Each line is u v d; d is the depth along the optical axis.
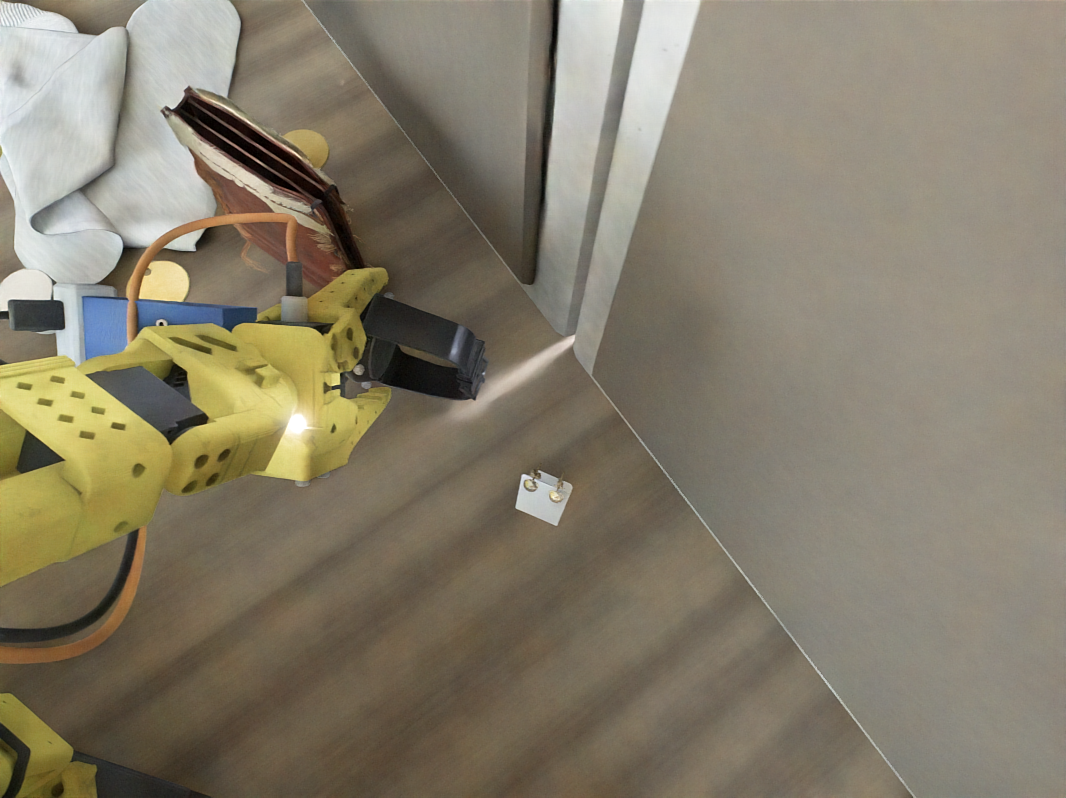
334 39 0.460
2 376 0.198
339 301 0.324
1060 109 0.113
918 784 0.316
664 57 0.205
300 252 0.385
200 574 0.383
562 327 0.426
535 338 0.434
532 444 0.412
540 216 0.354
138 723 0.358
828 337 0.196
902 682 0.274
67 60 0.482
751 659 0.377
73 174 0.444
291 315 0.311
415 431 0.412
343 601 0.380
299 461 0.299
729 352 0.247
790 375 0.222
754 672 0.375
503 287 0.445
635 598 0.385
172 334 0.266
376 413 0.368
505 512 0.399
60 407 0.200
